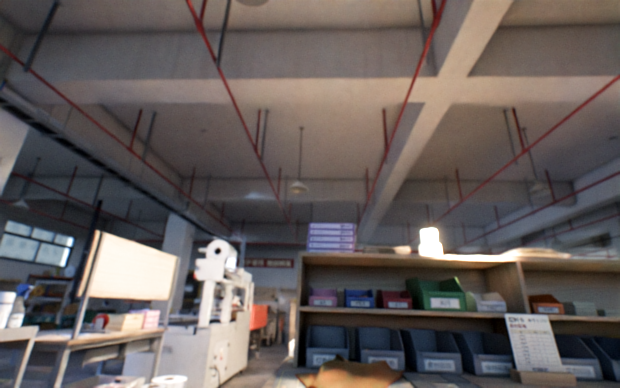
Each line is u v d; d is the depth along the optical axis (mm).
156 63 3294
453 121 4922
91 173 7423
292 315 7390
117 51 3384
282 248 11932
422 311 1083
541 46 3129
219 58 2741
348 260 1248
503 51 3129
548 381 910
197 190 7332
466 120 4885
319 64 3183
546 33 3187
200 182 7405
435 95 3299
